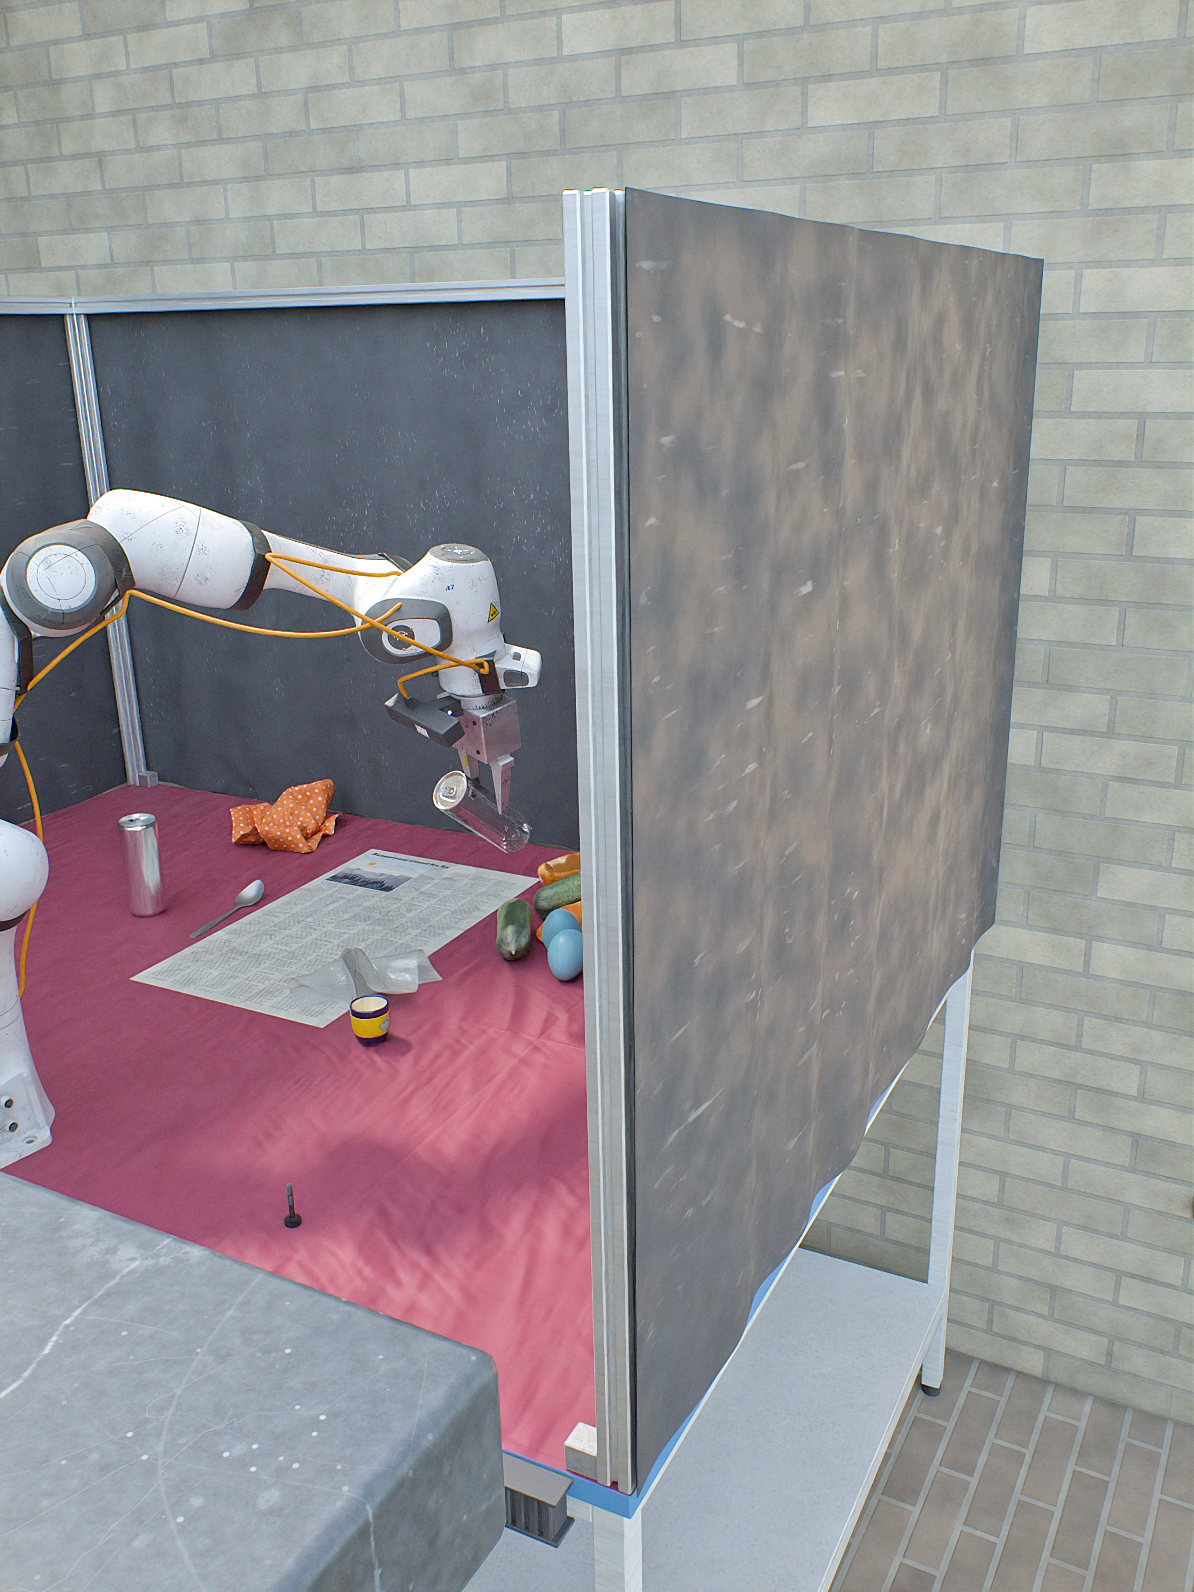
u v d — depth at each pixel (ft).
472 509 7.714
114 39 8.291
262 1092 5.558
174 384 8.396
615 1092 3.225
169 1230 4.711
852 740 4.423
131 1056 5.858
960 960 6.371
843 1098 4.855
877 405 4.167
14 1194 1.376
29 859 4.838
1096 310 6.227
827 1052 4.697
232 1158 5.116
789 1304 7.540
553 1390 3.964
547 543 7.577
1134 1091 7.225
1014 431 5.976
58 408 8.566
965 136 6.269
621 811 3.005
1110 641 6.619
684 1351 3.768
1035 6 5.989
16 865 4.792
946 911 6.042
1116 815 6.848
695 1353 3.835
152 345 8.374
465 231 7.577
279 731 8.827
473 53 7.254
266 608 8.575
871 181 6.515
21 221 9.056
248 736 8.952
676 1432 3.856
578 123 7.099
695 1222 3.700
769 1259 4.405
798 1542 6.065
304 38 7.692
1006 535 6.117
